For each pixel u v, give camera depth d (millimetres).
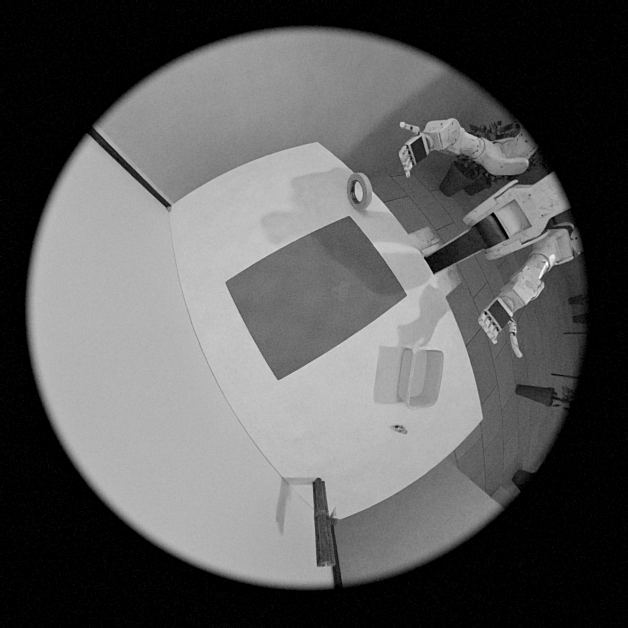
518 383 1023
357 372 396
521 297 212
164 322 299
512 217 238
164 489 96
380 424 372
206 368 377
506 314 247
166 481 107
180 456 158
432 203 1352
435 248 780
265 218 461
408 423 370
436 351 355
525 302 203
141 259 278
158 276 331
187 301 420
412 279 436
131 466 82
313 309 416
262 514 184
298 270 431
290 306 417
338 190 483
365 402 383
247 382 389
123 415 116
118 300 186
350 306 418
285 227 456
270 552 110
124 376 148
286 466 349
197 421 244
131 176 257
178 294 399
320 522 188
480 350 1105
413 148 279
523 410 946
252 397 383
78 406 63
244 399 382
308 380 392
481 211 318
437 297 429
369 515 402
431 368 372
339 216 464
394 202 1325
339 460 353
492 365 1077
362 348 405
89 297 126
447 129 199
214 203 475
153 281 305
